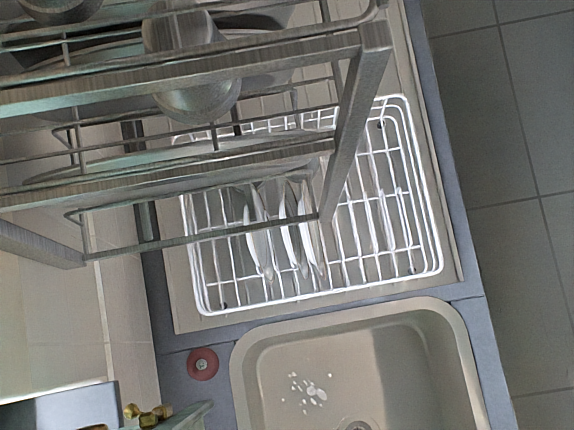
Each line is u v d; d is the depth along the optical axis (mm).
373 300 1354
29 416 965
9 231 656
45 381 766
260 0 699
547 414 2172
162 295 1358
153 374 1296
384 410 1536
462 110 2325
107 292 1061
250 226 882
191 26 484
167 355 1340
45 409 966
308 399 1541
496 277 2238
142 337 1255
